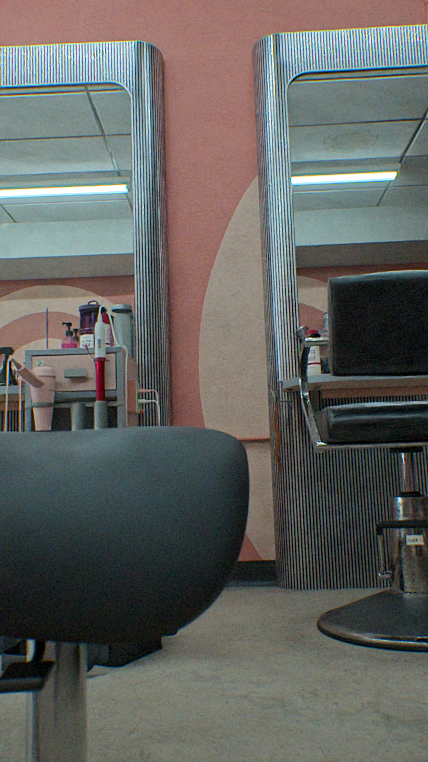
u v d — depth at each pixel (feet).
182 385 9.693
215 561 1.653
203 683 4.935
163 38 10.441
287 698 4.543
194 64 10.366
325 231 9.485
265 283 9.626
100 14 10.528
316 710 4.296
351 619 6.238
